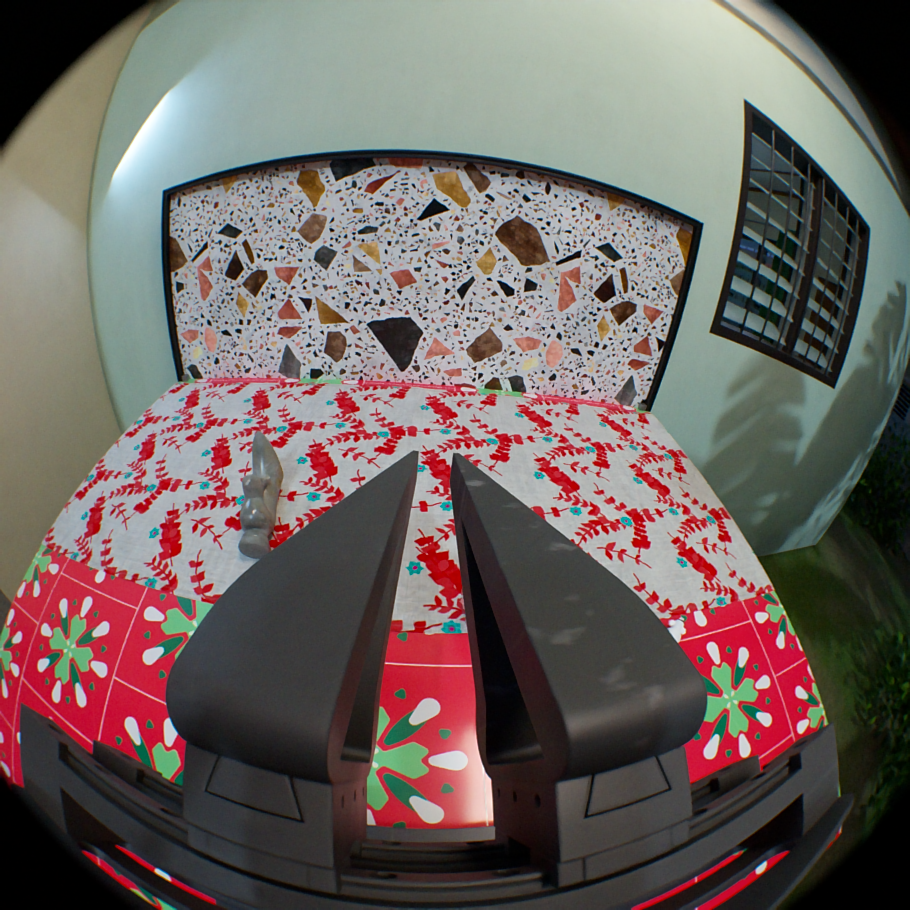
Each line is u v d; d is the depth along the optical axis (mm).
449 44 423
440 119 573
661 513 635
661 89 458
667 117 518
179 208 572
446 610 442
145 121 352
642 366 935
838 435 1191
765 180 1587
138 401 926
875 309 736
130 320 755
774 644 387
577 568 54
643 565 528
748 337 914
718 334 915
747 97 373
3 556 322
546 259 764
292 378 912
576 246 742
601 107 533
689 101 462
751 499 1392
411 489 88
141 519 457
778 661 360
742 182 597
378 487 73
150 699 247
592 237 727
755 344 927
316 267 745
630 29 320
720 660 381
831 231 1215
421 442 732
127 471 537
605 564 526
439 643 404
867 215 457
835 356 967
